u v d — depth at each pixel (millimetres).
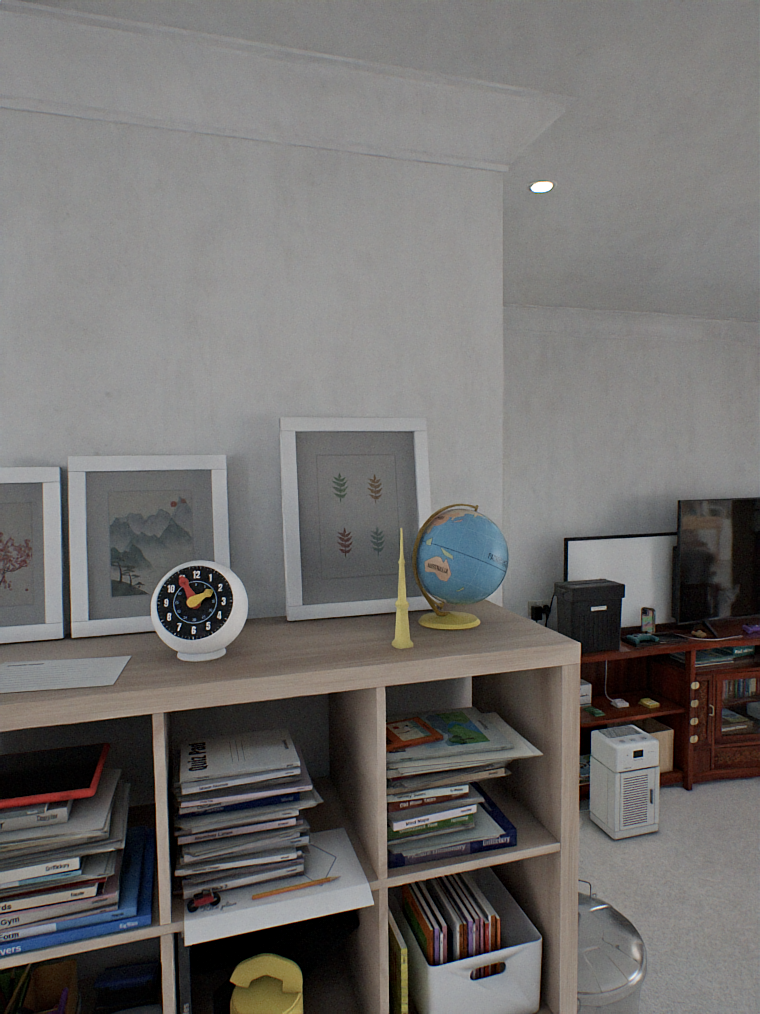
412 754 1153
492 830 1178
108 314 1302
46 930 967
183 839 1057
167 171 1317
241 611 1115
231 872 1082
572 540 3525
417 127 1430
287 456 1383
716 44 1259
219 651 1131
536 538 3646
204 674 1040
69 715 945
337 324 1437
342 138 1396
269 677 1028
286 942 1221
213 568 1119
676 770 3568
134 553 1302
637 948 1754
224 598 1103
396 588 1443
